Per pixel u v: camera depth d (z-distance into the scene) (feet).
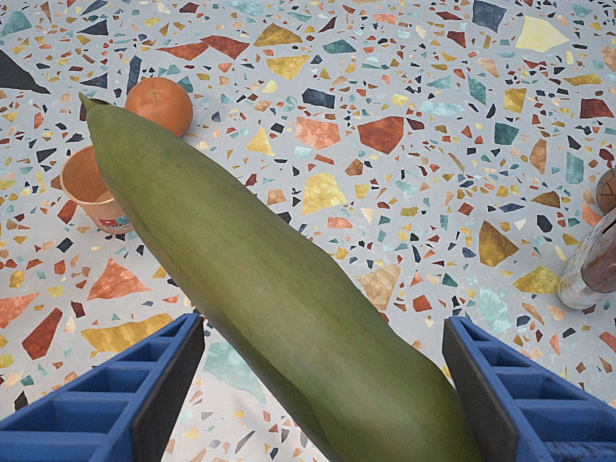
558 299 1.481
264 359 0.405
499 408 0.296
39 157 1.641
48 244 1.502
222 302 0.424
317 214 1.582
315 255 0.452
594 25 2.021
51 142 1.669
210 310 0.445
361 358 0.377
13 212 1.546
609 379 1.380
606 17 2.045
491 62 1.908
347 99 1.799
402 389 0.366
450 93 1.830
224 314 0.431
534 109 1.810
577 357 1.405
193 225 0.447
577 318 1.457
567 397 0.315
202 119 1.735
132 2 1.985
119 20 1.937
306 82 1.829
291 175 1.644
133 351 0.365
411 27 1.978
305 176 1.645
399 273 1.501
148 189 0.479
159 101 1.558
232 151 1.679
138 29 1.919
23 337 1.375
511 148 1.727
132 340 1.382
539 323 1.446
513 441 0.274
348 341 0.385
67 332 1.385
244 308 0.412
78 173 1.451
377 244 1.542
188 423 1.290
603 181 1.571
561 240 1.571
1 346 1.361
